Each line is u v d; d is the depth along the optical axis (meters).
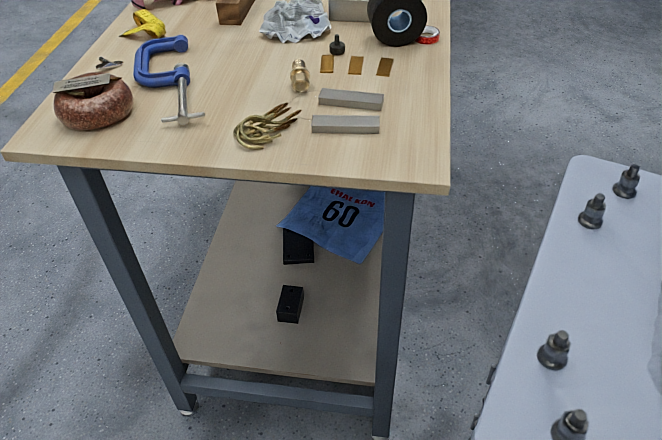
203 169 0.721
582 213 0.650
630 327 0.547
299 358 1.266
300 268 1.448
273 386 1.264
